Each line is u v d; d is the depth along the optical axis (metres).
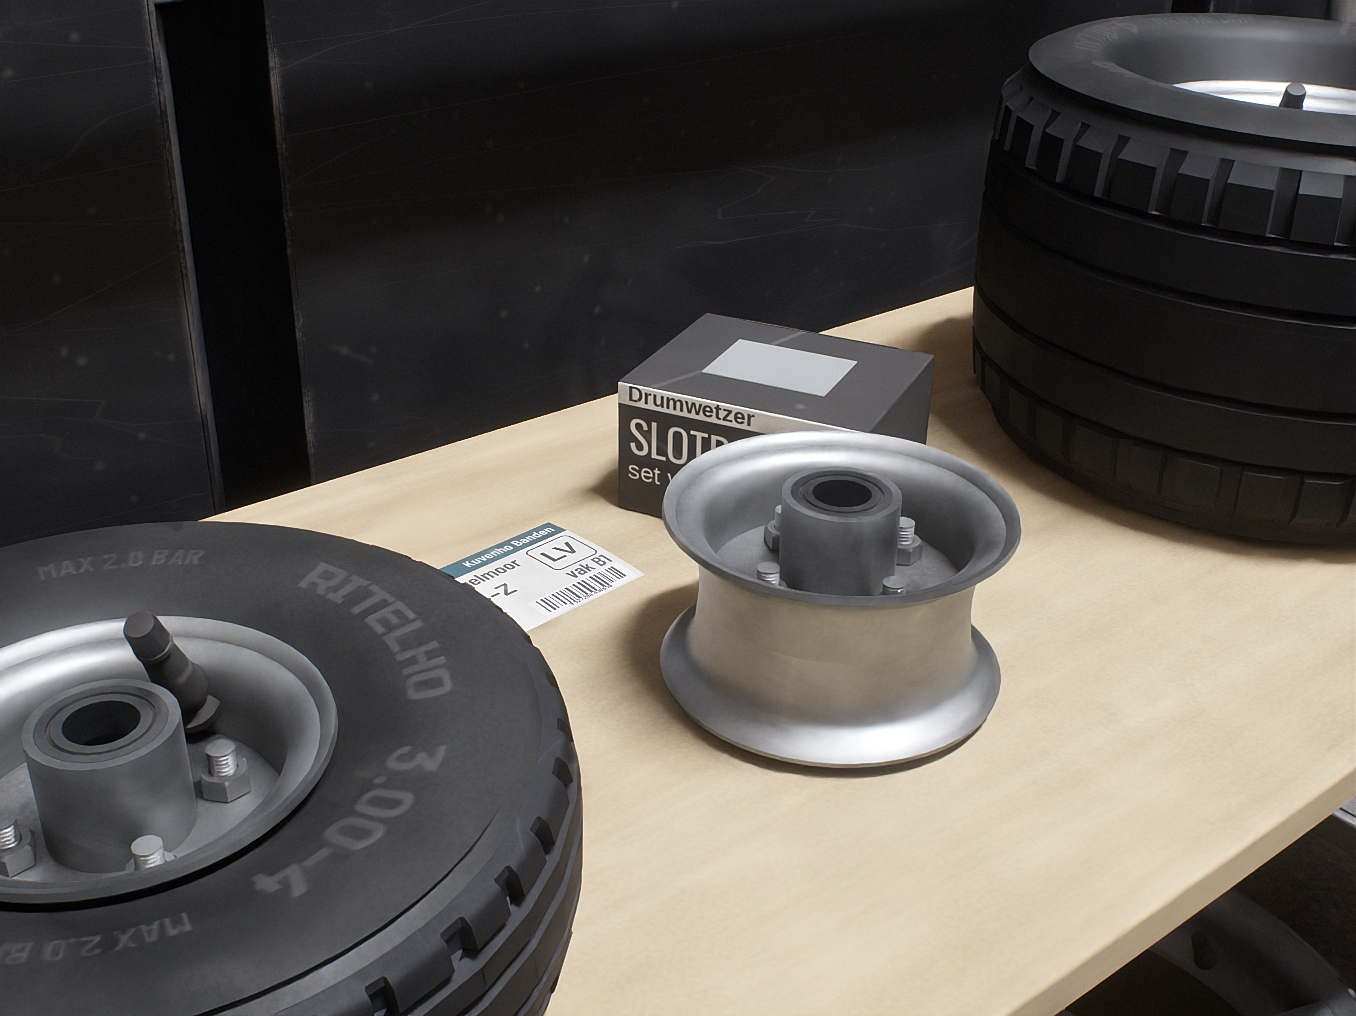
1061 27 1.038
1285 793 0.511
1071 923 0.456
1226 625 0.602
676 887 0.468
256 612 0.467
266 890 0.352
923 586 0.546
